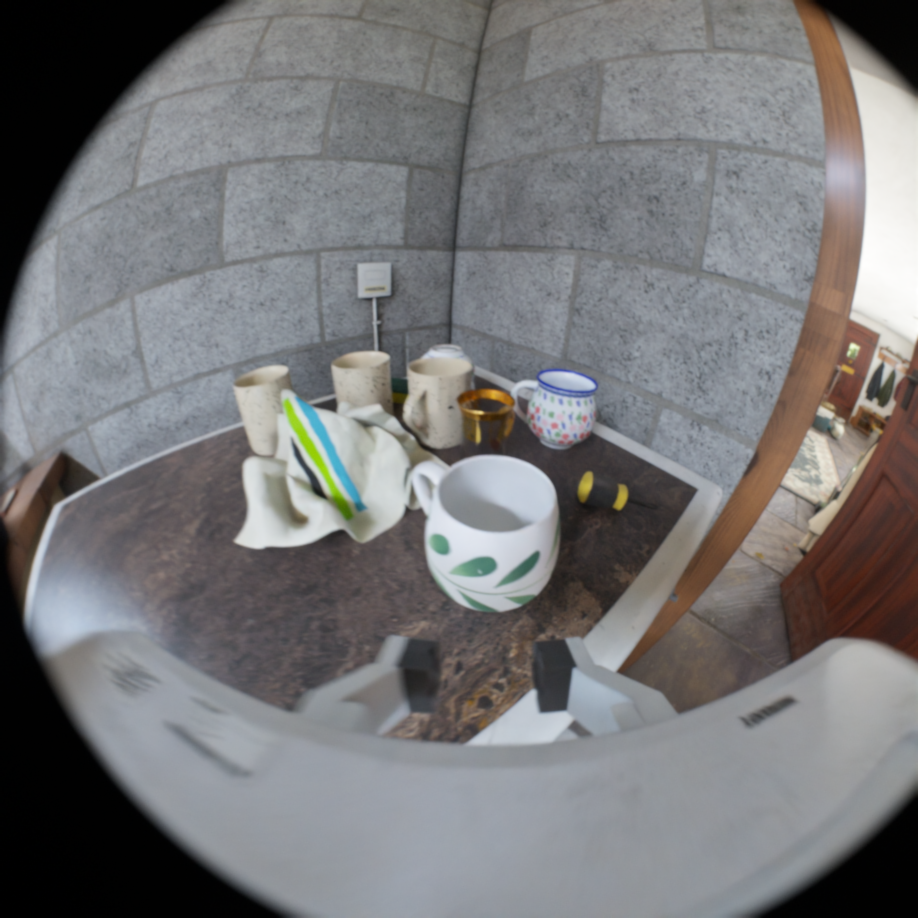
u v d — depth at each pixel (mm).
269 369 341
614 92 311
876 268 1381
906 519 462
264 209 379
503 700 155
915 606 298
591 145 399
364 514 276
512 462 224
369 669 59
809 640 730
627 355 520
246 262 412
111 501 171
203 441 330
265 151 301
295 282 516
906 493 483
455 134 556
